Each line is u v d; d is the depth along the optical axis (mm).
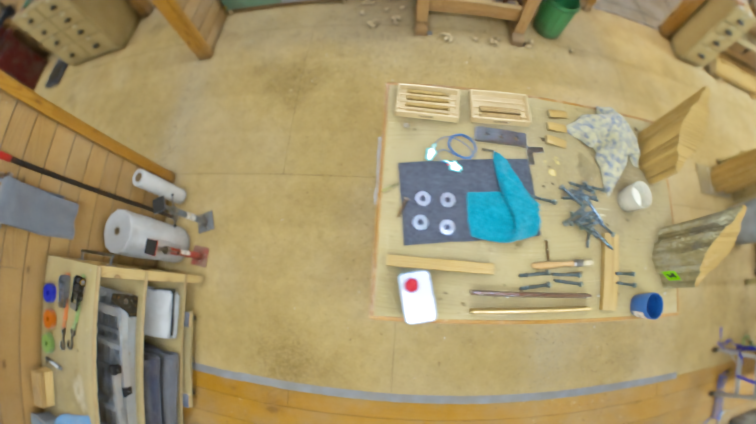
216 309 1592
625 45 1927
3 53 1537
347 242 1653
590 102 1807
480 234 823
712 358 1421
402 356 1530
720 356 1417
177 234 1565
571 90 1826
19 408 601
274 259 1643
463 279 818
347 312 1581
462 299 808
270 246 1658
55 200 825
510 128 904
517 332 1537
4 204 589
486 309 785
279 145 1777
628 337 1498
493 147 892
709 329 1466
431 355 1527
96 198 1146
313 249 1650
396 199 866
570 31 1942
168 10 1417
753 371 1356
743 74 1737
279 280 1620
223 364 1529
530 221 792
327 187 1717
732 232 540
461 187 864
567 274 801
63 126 890
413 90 913
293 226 1677
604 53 1902
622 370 1460
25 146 712
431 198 859
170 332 1327
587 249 824
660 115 1792
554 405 1444
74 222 1011
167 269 1642
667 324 1497
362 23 1960
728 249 573
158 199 1268
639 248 819
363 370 1519
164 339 1376
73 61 1987
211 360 1534
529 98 926
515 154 886
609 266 794
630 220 838
